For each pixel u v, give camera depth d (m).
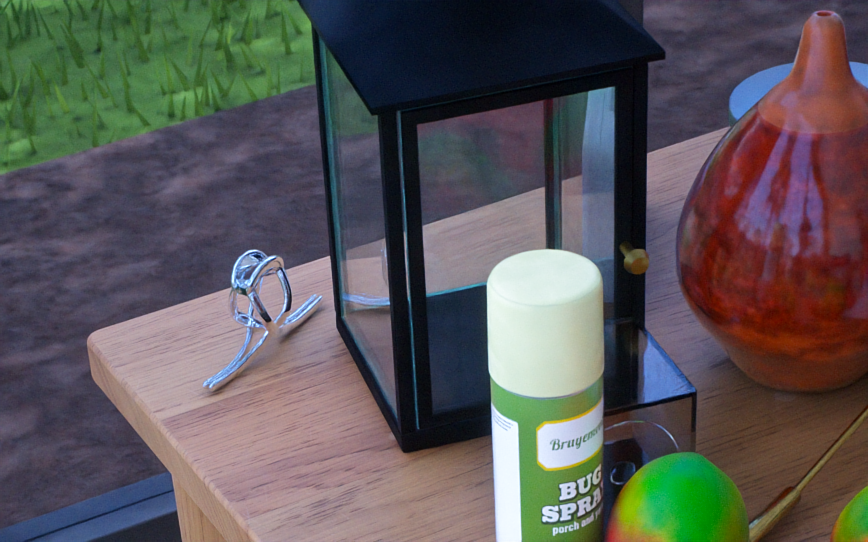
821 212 1.126
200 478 1.199
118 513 1.657
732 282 1.155
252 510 1.168
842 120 1.125
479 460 1.189
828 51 1.125
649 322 1.288
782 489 1.149
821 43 1.124
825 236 1.128
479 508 1.155
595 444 1.018
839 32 1.124
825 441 1.180
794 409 1.206
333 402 1.245
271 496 1.177
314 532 1.148
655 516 1.015
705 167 1.180
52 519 1.657
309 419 1.233
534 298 0.969
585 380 0.992
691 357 1.255
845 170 1.125
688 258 1.181
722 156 1.163
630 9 1.623
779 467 1.165
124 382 1.278
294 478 1.188
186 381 1.273
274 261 1.263
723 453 1.178
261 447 1.214
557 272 0.985
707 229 1.163
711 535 1.021
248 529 1.156
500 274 0.987
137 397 1.264
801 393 1.216
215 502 1.187
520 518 1.034
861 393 1.214
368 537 1.142
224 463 1.204
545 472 1.014
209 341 1.306
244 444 1.218
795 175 1.128
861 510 1.027
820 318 1.143
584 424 1.005
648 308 1.300
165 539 1.664
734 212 1.148
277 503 1.171
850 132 1.126
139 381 1.277
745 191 1.143
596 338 0.987
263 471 1.196
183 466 1.219
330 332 1.305
